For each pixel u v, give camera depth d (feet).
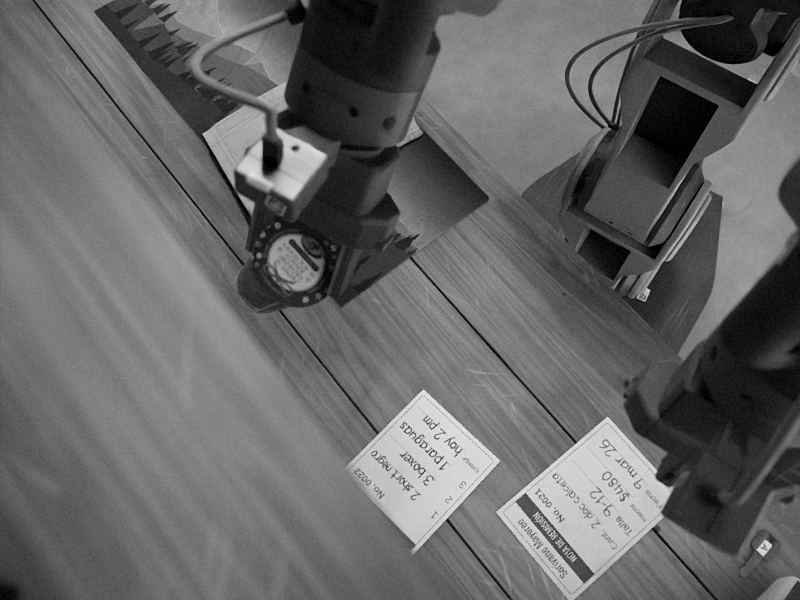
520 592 2.328
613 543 2.378
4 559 0.682
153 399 0.738
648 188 3.519
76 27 3.175
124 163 2.919
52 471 0.712
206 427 0.728
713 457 1.365
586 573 2.344
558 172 5.606
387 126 1.612
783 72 2.838
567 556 2.365
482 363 2.608
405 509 2.422
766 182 6.215
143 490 0.705
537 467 2.473
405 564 0.680
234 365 0.751
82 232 0.808
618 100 3.744
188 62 3.095
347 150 1.664
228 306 2.691
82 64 3.103
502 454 2.489
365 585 0.673
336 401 2.559
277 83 3.053
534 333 2.649
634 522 2.402
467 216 2.825
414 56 1.425
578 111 6.485
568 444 2.501
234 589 0.672
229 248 2.817
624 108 3.249
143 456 0.717
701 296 5.226
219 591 0.671
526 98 6.538
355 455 2.490
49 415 0.732
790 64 2.815
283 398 0.738
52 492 0.705
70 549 0.685
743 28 2.728
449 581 2.341
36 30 3.170
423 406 2.548
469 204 2.840
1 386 0.744
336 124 1.586
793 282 1.133
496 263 2.751
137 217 0.815
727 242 6.007
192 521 0.694
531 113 6.479
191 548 0.685
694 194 3.613
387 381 2.585
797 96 6.541
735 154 6.318
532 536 2.388
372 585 0.673
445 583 2.339
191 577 0.676
